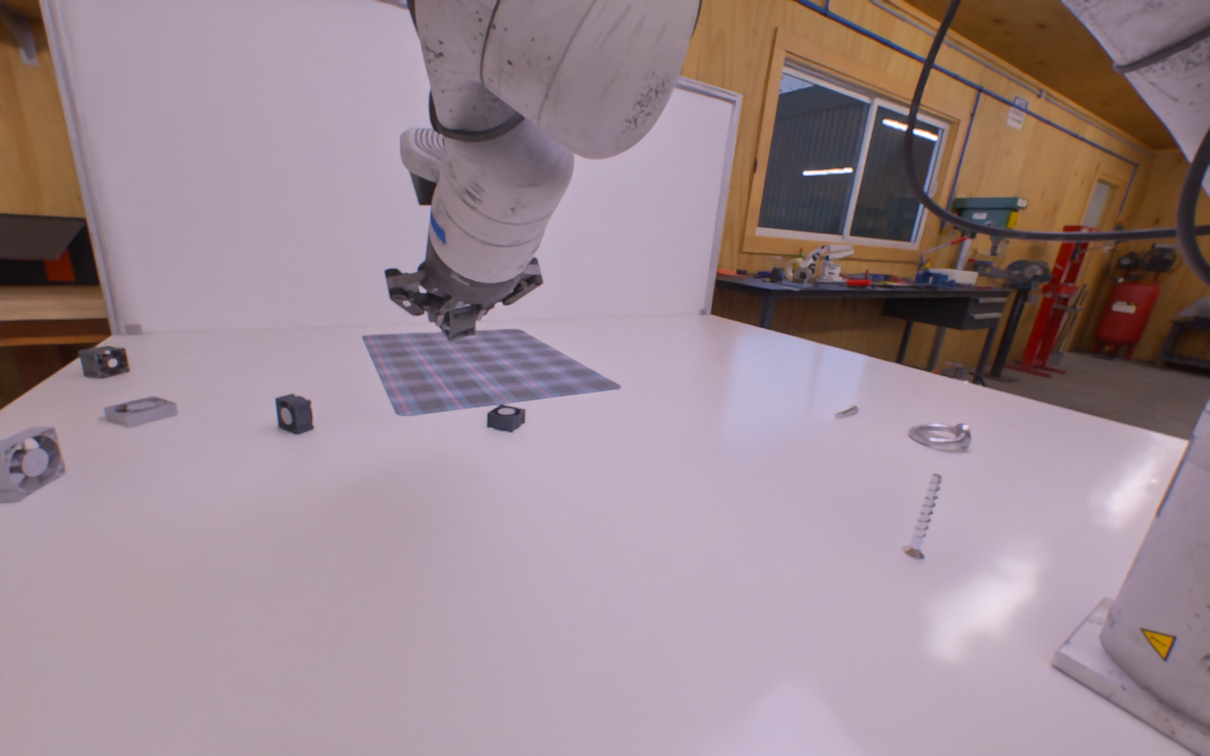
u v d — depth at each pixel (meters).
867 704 0.280
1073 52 3.380
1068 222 5.168
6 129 1.276
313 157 0.980
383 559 0.367
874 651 0.318
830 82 2.873
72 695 0.251
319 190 1.001
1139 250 6.056
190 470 0.467
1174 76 0.246
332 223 1.030
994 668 0.312
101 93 0.806
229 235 0.945
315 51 0.935
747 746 0.252
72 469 0.453
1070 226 4.557
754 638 0.321
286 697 0.258
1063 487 0.576
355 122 1.001
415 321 1.177
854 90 2.989
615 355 1.026
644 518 0.446
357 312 1.104
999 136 3.920
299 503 0.428
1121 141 5.292
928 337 4.268
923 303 3.296
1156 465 0.664
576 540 0.407
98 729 0.236
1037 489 0.565
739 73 2.431
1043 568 0.419
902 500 0.516
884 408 0.816
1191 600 0.271
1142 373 5.346
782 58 2.521
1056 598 0.382
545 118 0.183
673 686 0.282
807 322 3.302
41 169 1.327
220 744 0.234
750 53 2.431
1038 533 0.473
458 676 0.278
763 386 0.887
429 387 0.742
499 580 0.355
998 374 4.590
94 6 0.776
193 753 0.229
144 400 0.584
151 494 0.424
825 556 0.412
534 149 0.237
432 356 0.908
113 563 0.342
